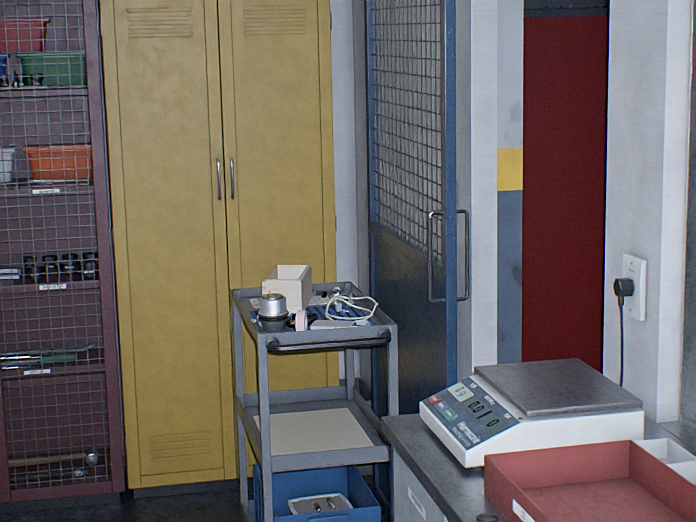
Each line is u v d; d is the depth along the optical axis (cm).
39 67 437.5
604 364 255.6
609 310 251.4
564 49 358.6
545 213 366.7
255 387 447.9
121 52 416.0
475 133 335.1
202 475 449.1
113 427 436.6
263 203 436.1
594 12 357.3
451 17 324.7
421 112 358.3
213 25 420.4
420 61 380.9
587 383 223.6
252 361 445.9
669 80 221.0
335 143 480.3
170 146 425.4
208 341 441.0
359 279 489.3
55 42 409.3
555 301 372.6
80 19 449.8
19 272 447.7
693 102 221.8
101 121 416.3
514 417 211.7
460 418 220.7
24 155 454.4
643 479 199.2
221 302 438.8
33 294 464.4
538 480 200.6
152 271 432.0
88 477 438.7
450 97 328.7
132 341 434.5
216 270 436.3
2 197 421.6
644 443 211.6
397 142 389.0
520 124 337.4
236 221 434.6
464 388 232.3
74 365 437.8
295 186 437.4
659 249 227.4
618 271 245.9
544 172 364.2
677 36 219.8
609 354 252.8
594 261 373.0
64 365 449.2
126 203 425.7
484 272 343.1
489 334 346.9
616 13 239.4
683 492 186.1
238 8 421.7
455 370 343.4
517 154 338.8
